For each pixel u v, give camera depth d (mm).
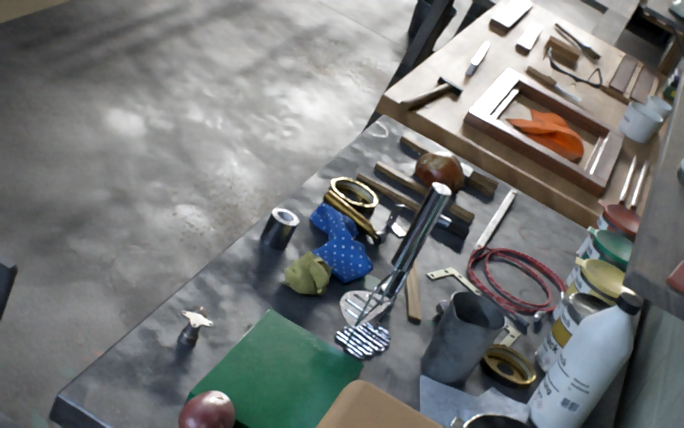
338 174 2147
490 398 1713
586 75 3420
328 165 2161
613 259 2061
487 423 1375
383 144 2350
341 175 2148
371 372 1650
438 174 2247
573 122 2976
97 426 1336
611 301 1933
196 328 1514
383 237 1968
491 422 1380
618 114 3223
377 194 2144
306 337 1630
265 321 1621
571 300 1830
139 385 1414
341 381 1576
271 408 1463
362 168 2212
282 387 1509
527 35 3454
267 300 1694
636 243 1193
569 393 1663
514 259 2142
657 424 1599
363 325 1746
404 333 1775
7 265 228
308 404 1502
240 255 1767
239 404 1443
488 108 2709
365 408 118
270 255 1804
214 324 1588
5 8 4234
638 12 5320
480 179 2370
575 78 3200
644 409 1747
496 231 2226
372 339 1717
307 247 1873
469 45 3173
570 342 1670
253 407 1449
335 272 1826
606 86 3368
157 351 1486
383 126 2430
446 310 1683
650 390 1787
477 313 1730
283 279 1761
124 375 1418
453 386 1707
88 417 1336
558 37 3655
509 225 2275
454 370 1686
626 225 2205
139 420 1361
